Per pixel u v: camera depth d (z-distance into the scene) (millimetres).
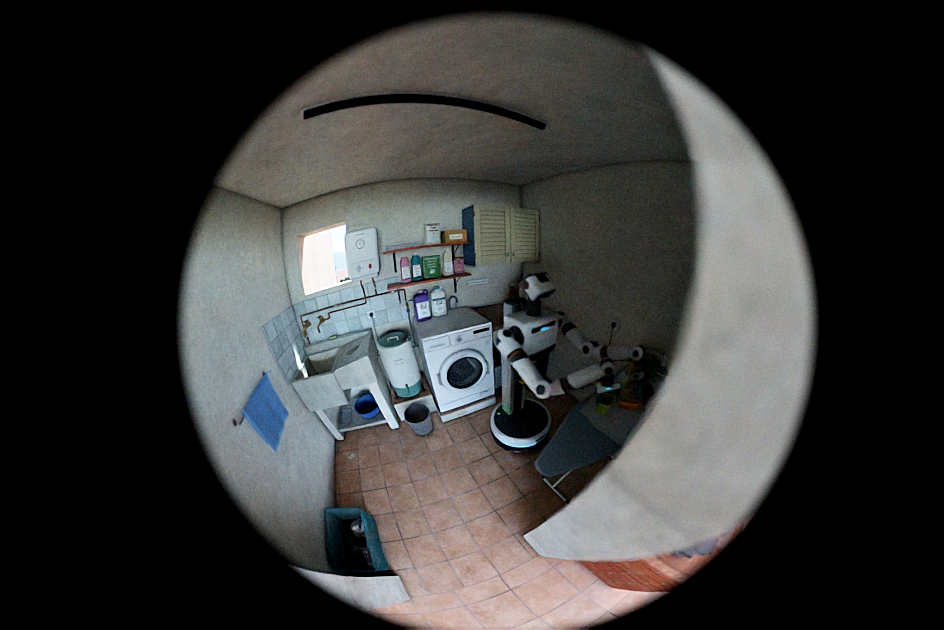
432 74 220
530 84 315
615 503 153
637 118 349
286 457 493
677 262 862
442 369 1572
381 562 343
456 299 2076
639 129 428
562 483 1126
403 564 412
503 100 441
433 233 1598
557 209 1659
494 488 1138
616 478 158
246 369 419
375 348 1692
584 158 1001
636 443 137
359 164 789
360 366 1239
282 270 961
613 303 1441
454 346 1598
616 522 144
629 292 1281
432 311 1861
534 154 1066
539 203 1832
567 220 1607
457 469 1299
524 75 262
